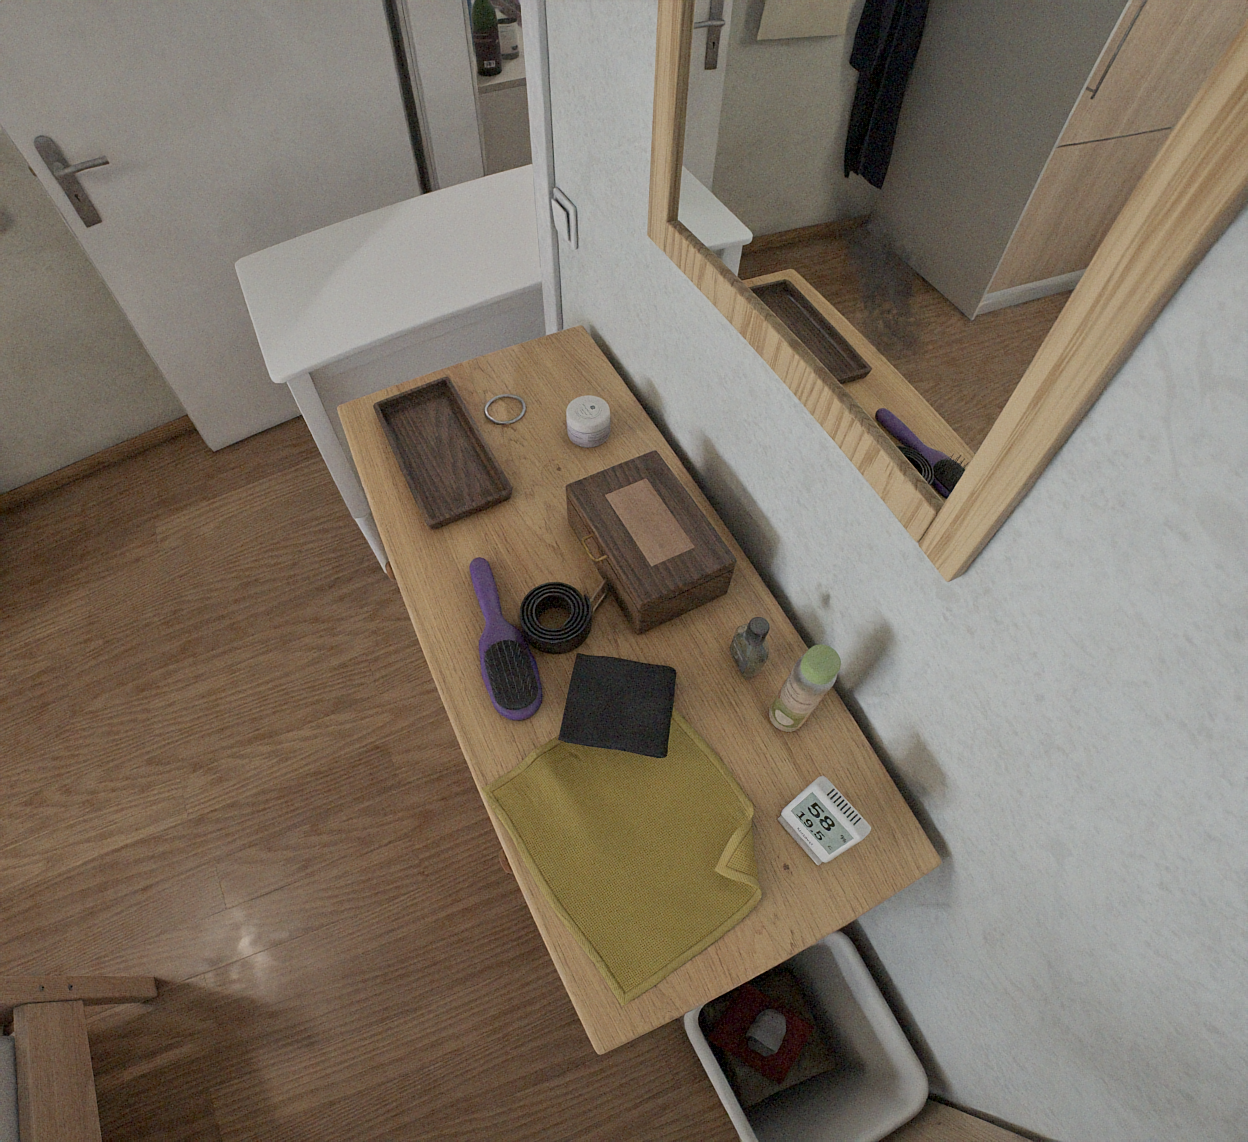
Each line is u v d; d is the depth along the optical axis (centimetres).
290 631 190.3
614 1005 66.5
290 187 166.4
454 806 166.9
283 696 180.5
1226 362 29.9
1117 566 41.4
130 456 224.6
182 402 201.8
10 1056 99.0
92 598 195.5
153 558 202.7
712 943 69.6
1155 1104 53.0
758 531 91.6
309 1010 141.7
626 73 71.7
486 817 165.6
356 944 149.8
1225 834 39.0
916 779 76.6
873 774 78.6
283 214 171.6
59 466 213.2
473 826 164.5
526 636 85.9
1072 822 53.5
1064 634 48.2
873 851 74.1
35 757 169.4
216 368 199.1
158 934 148.3
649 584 81.8
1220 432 31.6
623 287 99.4
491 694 82.0
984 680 59.3
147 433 220.9
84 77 123.7
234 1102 130.7
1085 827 52.1
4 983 100.9
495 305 143.7
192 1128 127.5
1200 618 36.5
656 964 68.5
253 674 183.6
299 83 145.9
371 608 194.0
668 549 84.2
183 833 161.1
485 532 95.3
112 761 169.9
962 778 67.7
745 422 83.0
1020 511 48.2
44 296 168.1
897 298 49.4
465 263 144.8
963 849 71.7
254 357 203.4
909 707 72.9
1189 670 38.4
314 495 214.2
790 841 74.9
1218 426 31.6
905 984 99.1
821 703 83.1
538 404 107.3
